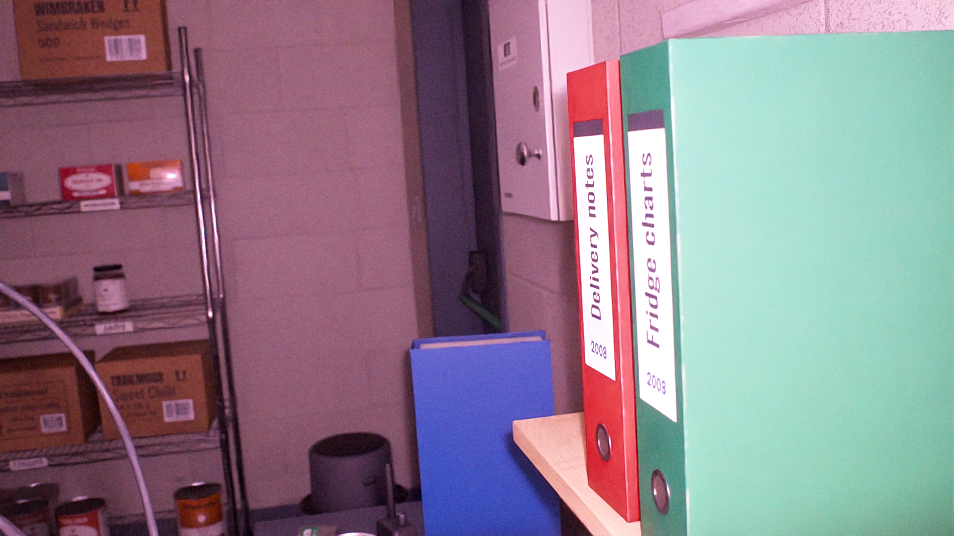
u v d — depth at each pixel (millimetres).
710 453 492
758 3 736
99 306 2806
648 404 538
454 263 2894
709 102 469
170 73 2713
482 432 1309
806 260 489
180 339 3254
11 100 3052
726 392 489
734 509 498
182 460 3302
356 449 3077
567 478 687
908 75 489
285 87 3232
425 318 3161
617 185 569
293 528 1437
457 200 2874
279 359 3333
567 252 1443
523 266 1731
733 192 477
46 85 2774
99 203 2658
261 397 3335
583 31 1230
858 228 493
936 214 501
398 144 3335
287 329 3327
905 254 500
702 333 483
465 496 1321
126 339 3216
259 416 3341
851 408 505
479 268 2770
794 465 502
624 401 586
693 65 465
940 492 522
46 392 2766
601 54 1208
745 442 495
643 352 538
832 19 695
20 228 3103
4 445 2760
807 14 728
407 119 3153
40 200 3107
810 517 508
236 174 3231
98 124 3118
